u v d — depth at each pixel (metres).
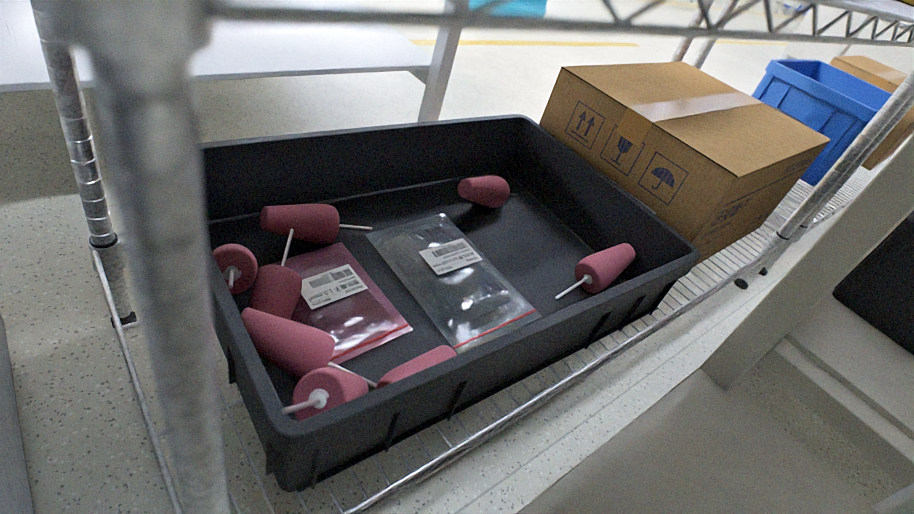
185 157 0.139
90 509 0.511
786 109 1.335
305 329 0.491
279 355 0.473
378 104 1.388
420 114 1.144
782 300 0.528
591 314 0.551
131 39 0.107
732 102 0.935
